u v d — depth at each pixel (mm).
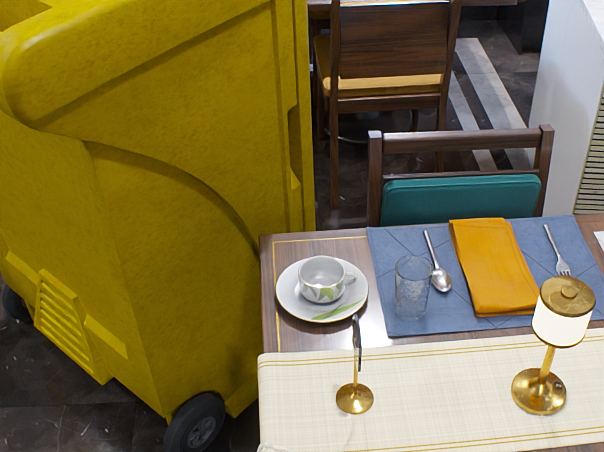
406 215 1694
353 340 1183
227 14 1402
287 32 1558
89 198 1500
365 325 1381
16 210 1870
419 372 1293
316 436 1198
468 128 3227
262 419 1226
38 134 1510
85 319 1910
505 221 1590
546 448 1166
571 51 2382
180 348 1803
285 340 1358
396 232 1573
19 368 2267
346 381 1283
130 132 1365
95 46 1203
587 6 2204
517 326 1365
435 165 2782
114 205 1437
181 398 1898
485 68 3633
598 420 1200
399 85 2597
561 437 1178
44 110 1180
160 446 2049
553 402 1217
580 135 2253
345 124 3221
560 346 1110
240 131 1604
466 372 1289
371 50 2437
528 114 3306
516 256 1488
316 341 1354
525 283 1428
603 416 1205
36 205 1744
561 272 1466
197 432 1955
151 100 1371
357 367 1152
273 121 1677
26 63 1117
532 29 3648
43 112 1180
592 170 2196
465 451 1167
